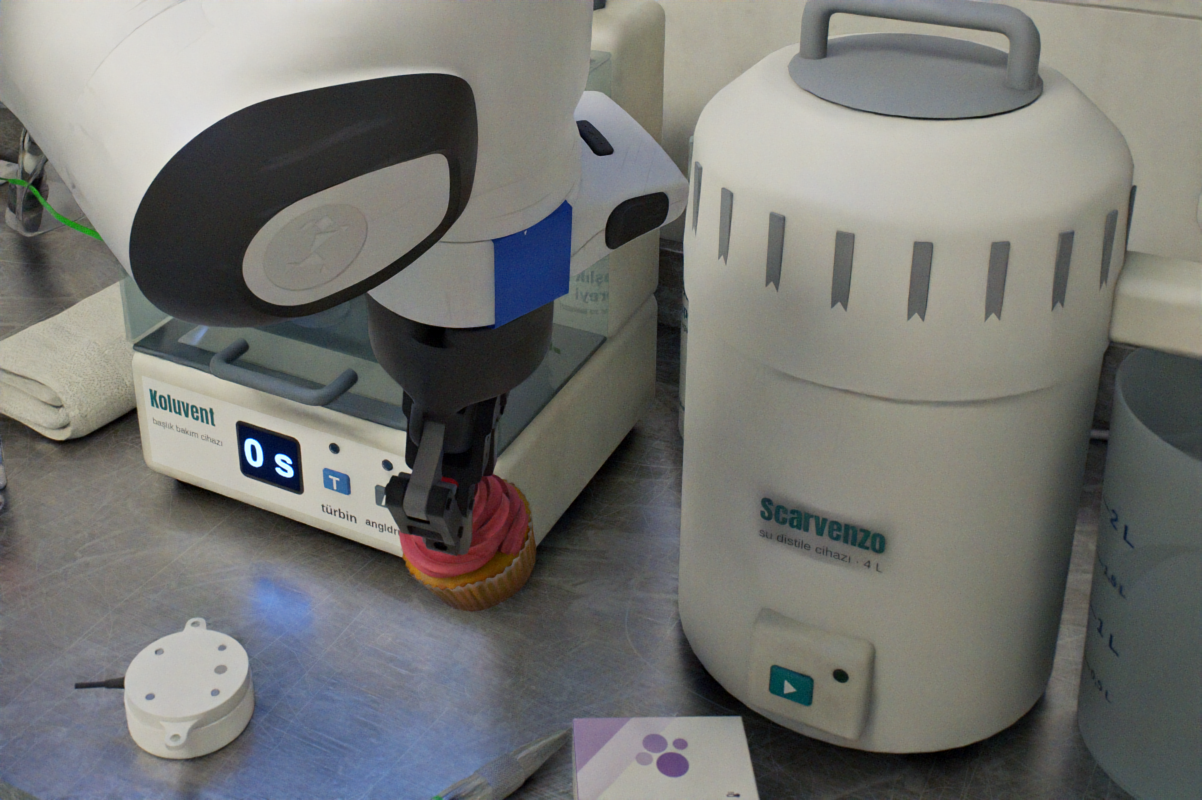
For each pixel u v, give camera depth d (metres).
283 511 0.921
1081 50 0.957
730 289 0.691
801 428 0.684
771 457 0.702
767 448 0.702
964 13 0.677
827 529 0.696
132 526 0.943
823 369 0.663
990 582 0.699
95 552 0.919
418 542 0.680
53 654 0.834
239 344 0.882
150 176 0.401
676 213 0.564
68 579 0.895
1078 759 0.747
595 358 0.930
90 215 0.433
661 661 0.819
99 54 0.426
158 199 0.400
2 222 1.380
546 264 0.518
